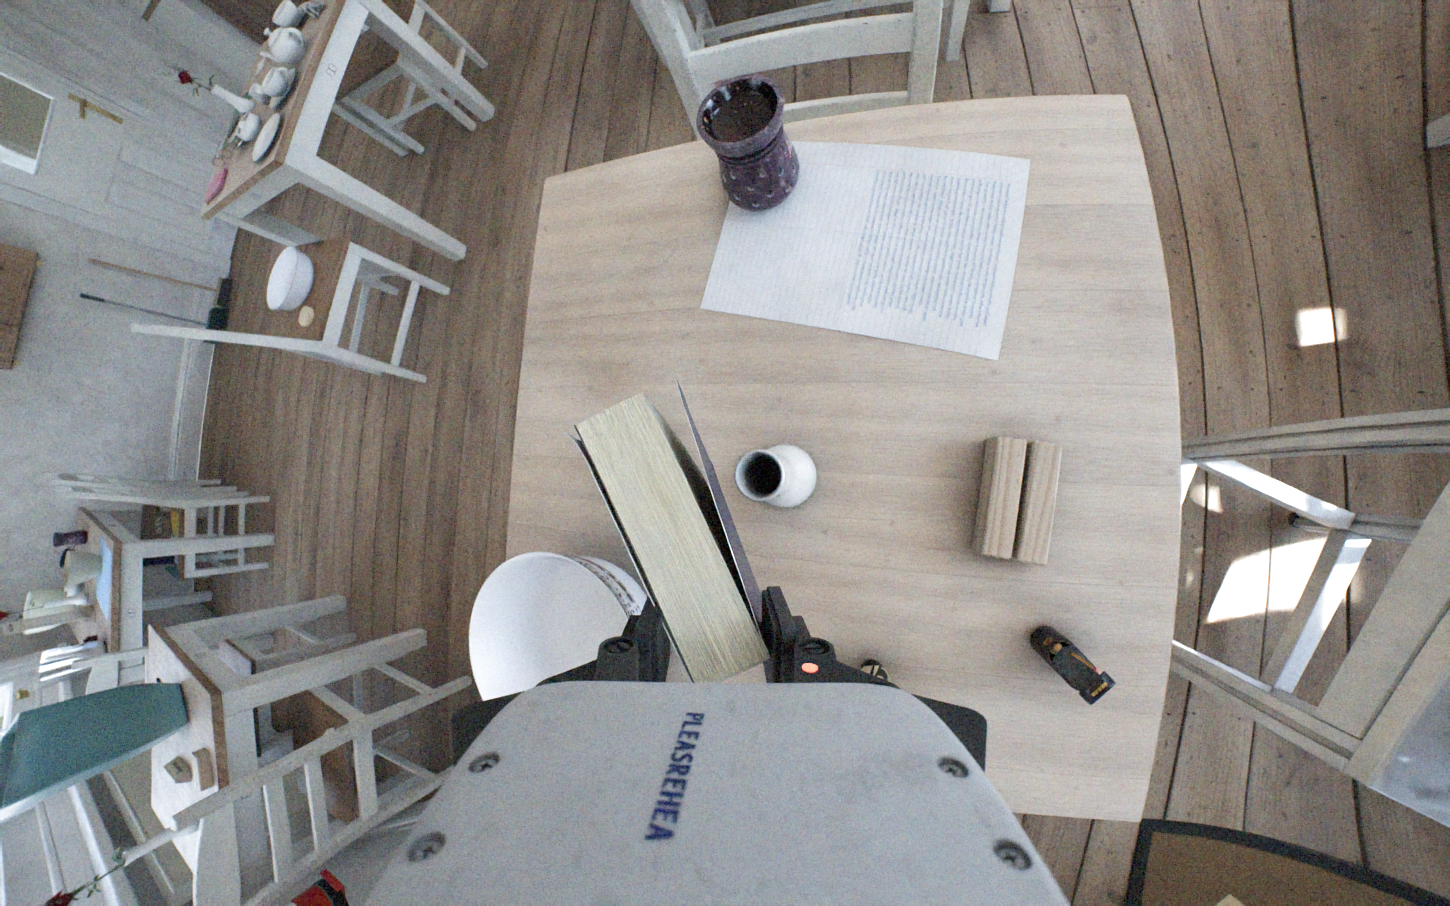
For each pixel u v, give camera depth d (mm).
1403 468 653
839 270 411
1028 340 349
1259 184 779
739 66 546
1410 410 657
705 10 1199
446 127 1837
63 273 1851
